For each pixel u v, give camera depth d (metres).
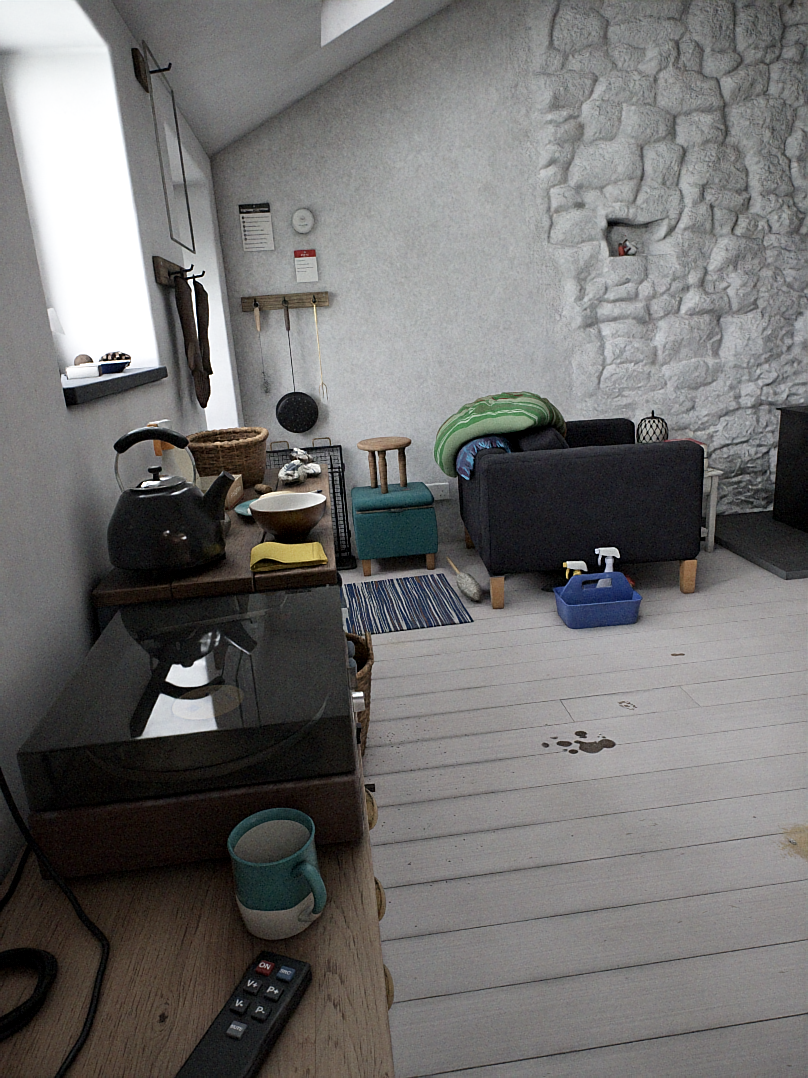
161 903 0.764
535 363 3.898
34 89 1.749
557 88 3.495
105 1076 0.587
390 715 2.324
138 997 0.656
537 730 2.182
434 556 3.651
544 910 1.519
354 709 1.029
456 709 2.332
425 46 3.427
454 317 3.787
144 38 2.077
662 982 1.339
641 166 3.626
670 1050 1.215
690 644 2.667
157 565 1.200
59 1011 0.648
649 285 3.788
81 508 1.232
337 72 3.370
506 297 3.787
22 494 1.003
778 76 3.551
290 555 1.276
